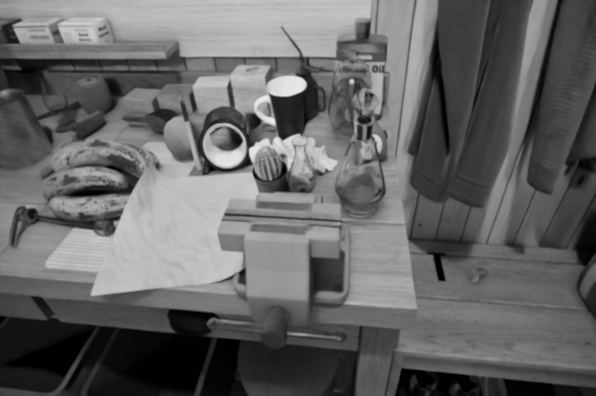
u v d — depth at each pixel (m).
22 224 0.579
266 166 0.531
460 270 1.034
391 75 0.857
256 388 0.909
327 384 0.917
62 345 1.291
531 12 0.744
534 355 0.839
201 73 0.885
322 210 0.381
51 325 1.245
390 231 0.533
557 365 0.821
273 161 0.530
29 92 0.977
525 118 0.877
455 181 0.717
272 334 0.350
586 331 0.878
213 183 0.640
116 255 0.514
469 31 0.592
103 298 0.506
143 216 0.570
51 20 0.816
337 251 0.358
